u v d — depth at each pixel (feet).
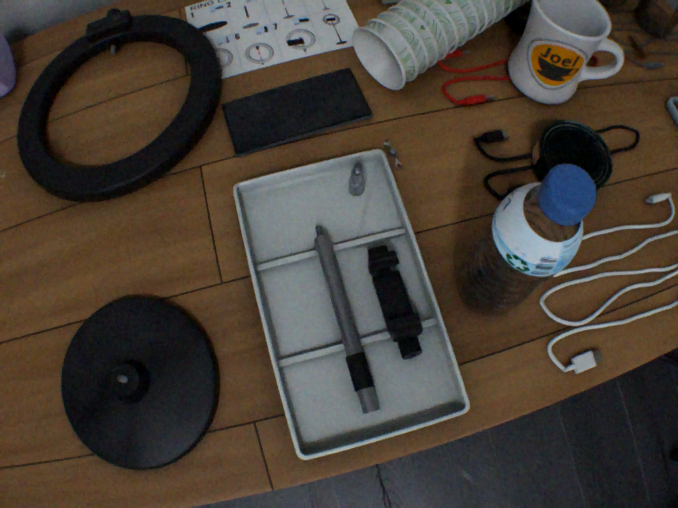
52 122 1.744
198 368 1.409
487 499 3.588
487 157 1.687
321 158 1.683
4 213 1.614
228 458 1.368
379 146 1.702
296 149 1.694
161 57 1.840
